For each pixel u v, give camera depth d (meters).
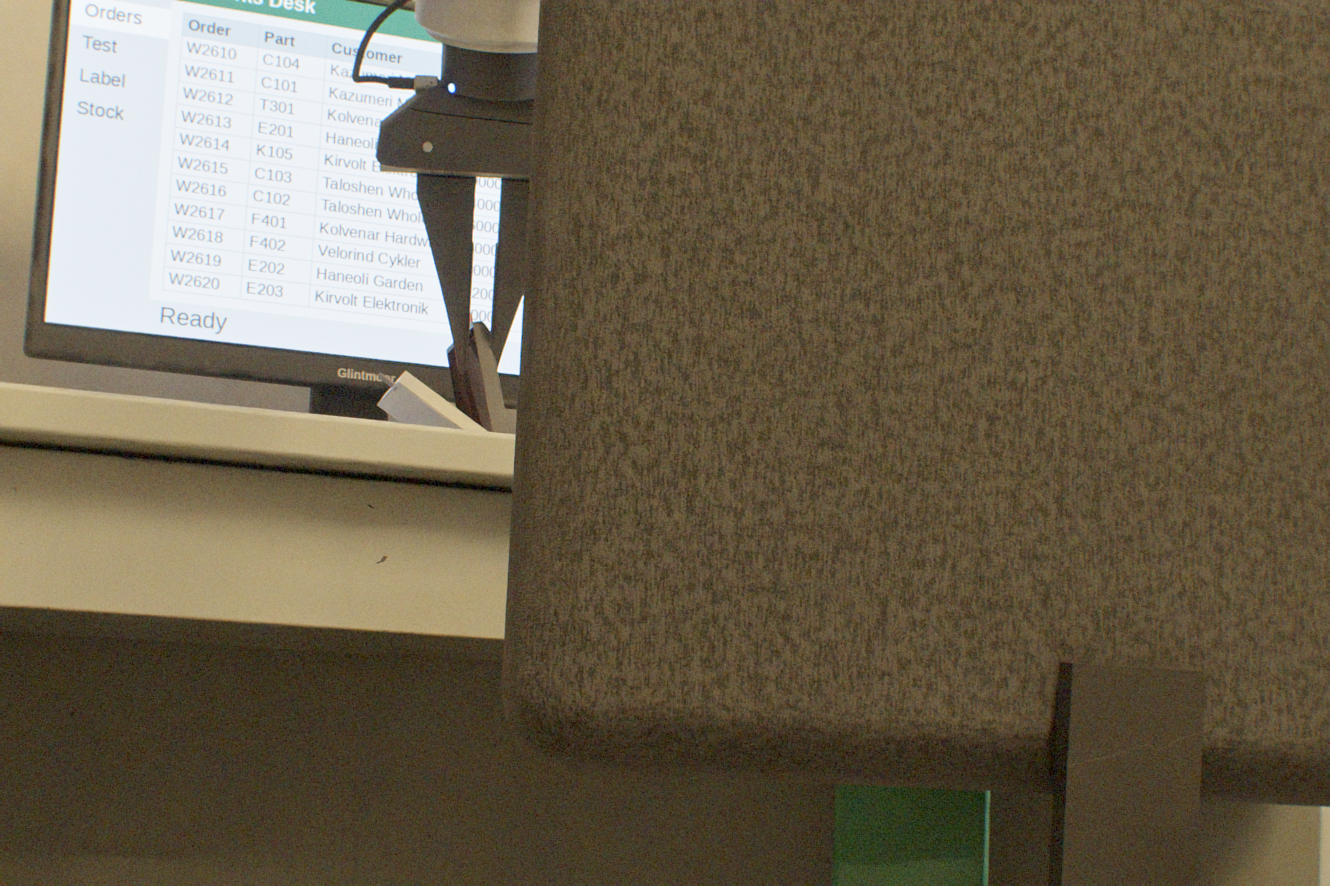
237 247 1.758
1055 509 0.738
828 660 0.714
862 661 0.717
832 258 0.730
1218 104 0.769
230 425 1.217
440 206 1.383
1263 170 0.770
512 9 1.303
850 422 0.725
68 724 1.811
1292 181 0.772
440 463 1.257
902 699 0.718
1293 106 0.776
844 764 0.719
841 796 0.843
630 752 0.703
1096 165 0.756
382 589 1.268
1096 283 0.751
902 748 0.720
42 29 1.943
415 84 1.357
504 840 1.931
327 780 1.881
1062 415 0.742
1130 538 0.743
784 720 0.710
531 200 0.731
